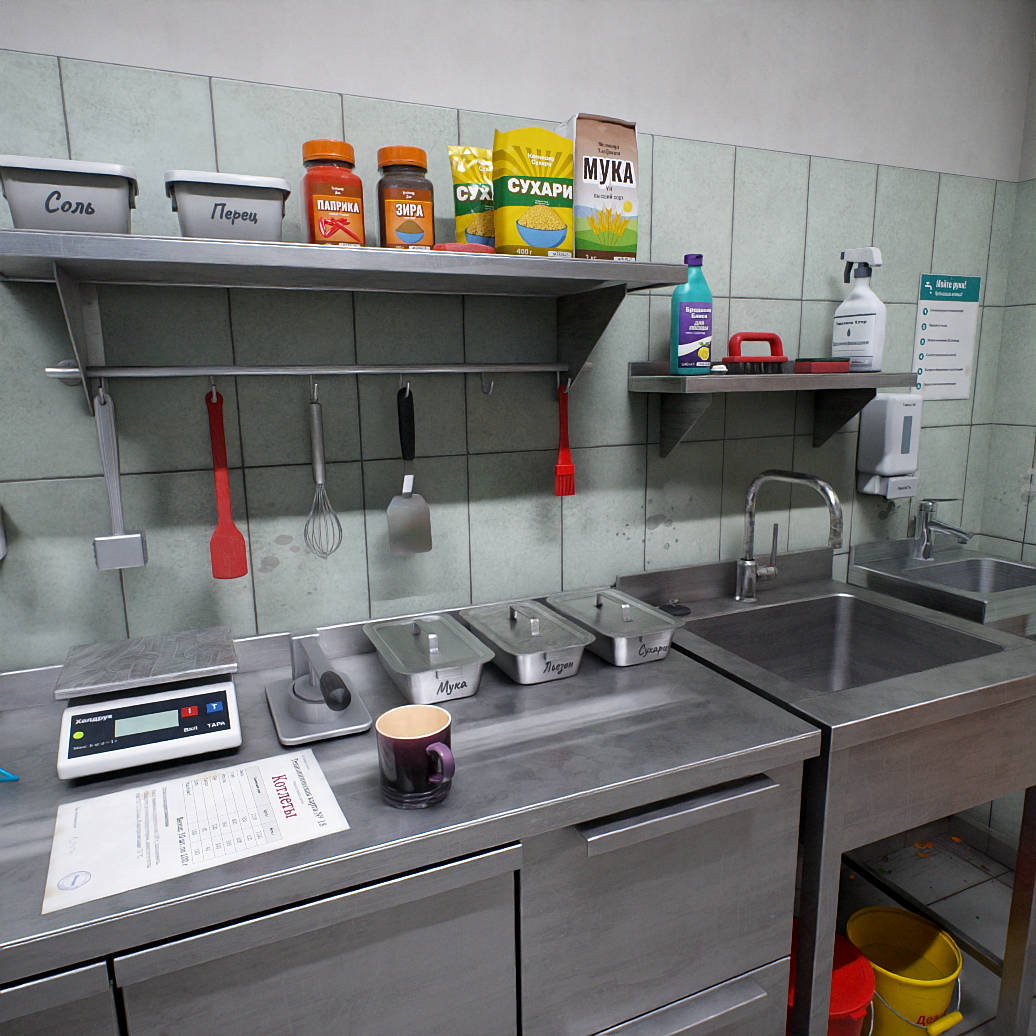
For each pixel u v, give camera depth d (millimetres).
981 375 1971
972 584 1937
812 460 1787
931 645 1533
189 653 1123
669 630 1305
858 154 1684
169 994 781
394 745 873
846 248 1717
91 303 1144
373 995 880
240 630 1322
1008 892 1988
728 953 1110
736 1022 1144
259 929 785
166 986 779
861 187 1704
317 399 1243
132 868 789
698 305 1439
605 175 1262
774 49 1550
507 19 1324
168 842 833
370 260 1032
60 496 1176
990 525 2048
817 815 1142
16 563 1168
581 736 1064
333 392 1315
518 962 968
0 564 1159
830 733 1087
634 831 952
